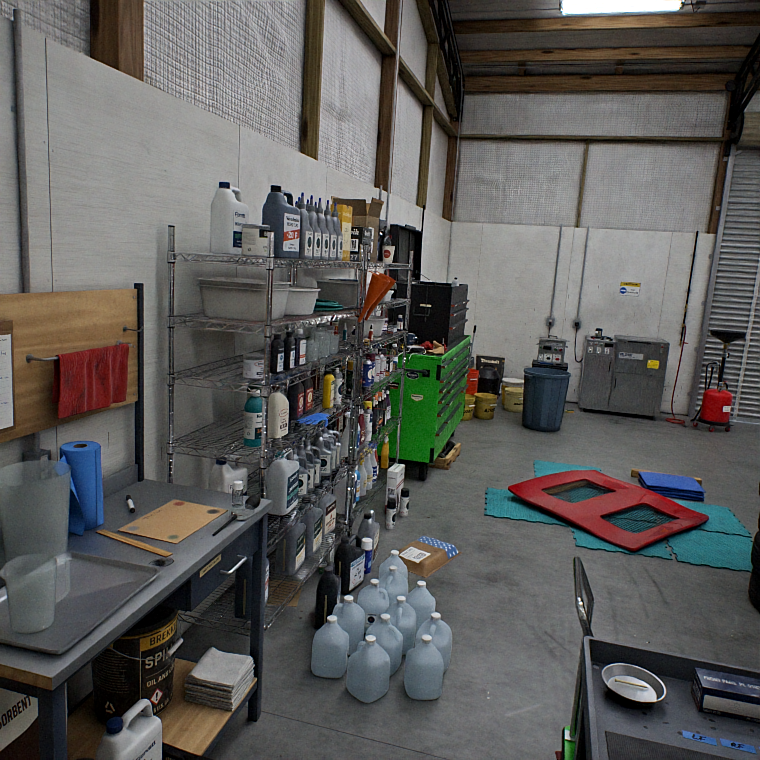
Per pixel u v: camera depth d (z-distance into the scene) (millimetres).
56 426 2114
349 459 3759
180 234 2679
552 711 2696
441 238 8508
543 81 8505
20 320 1864
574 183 8718
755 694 1535
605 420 8104
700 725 1519
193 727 2203
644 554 4250
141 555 1912
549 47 7990
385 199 5663
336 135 4683
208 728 2203
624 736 1463
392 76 5559
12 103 1812
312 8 3929
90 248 2175
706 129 8199
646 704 1552
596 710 1549
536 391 7283
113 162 2239
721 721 1538
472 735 2530
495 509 4873
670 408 8724
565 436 7195
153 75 2589
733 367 8387
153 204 2482
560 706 2730
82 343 2121
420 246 6842
